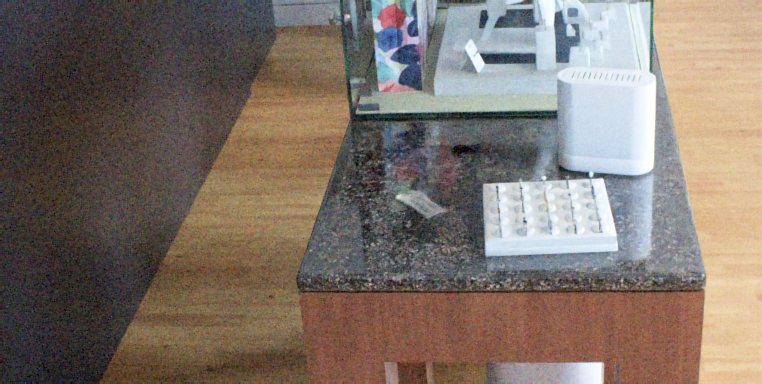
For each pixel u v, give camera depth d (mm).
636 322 1757
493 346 1806
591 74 1960
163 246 3677
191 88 3980
